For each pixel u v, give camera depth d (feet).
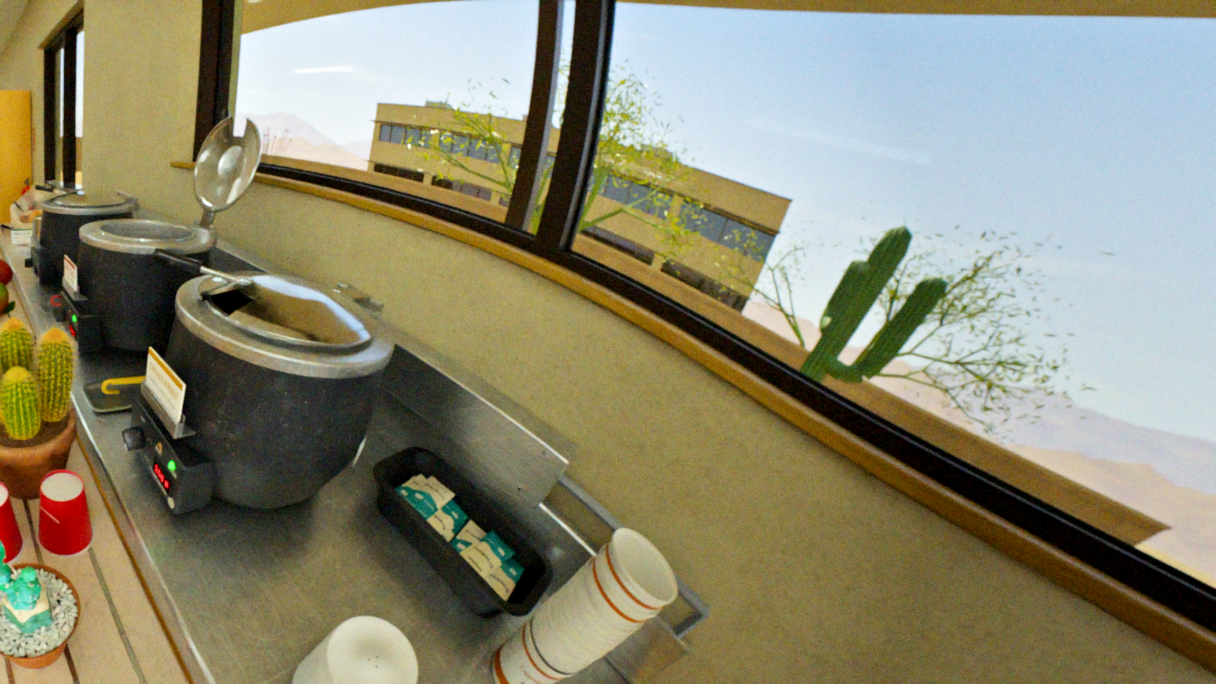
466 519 1.608
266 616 1.384
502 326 1.550
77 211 3.835
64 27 8.254
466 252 1.678
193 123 4.302
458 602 1.295
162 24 3.964
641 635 0.661
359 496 1.906
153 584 1.611
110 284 2.757
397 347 2.011
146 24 4.301
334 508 1.847
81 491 1.744
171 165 4.462
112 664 1.405
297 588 1.481
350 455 1.568
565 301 1.197
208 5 3.433
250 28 10.541
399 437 2.167
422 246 1.940
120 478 2.051
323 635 1.286
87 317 2.889
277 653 1.246
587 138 0.992
